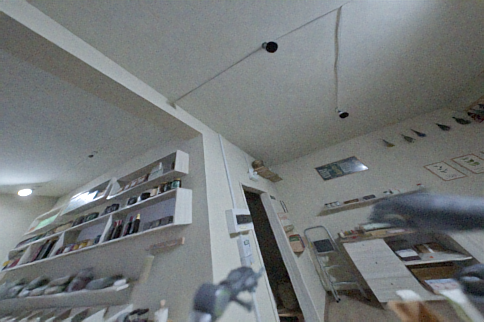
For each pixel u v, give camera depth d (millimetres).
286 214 2957
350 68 1712
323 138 3160
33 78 1216
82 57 976
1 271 2023
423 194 287
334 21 1259
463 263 1853
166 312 795
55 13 931
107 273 1265
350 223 2605
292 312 1819
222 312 347
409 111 2833
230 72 1485
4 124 1523
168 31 1112
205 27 1132
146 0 954
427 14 1349
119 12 979
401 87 2174
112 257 1349
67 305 1275
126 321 865
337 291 2226
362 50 1542
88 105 1512
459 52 1803
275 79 1654
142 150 2346
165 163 1790
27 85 1252
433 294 1628
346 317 1719
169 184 1343
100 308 1071
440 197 258
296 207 3172
